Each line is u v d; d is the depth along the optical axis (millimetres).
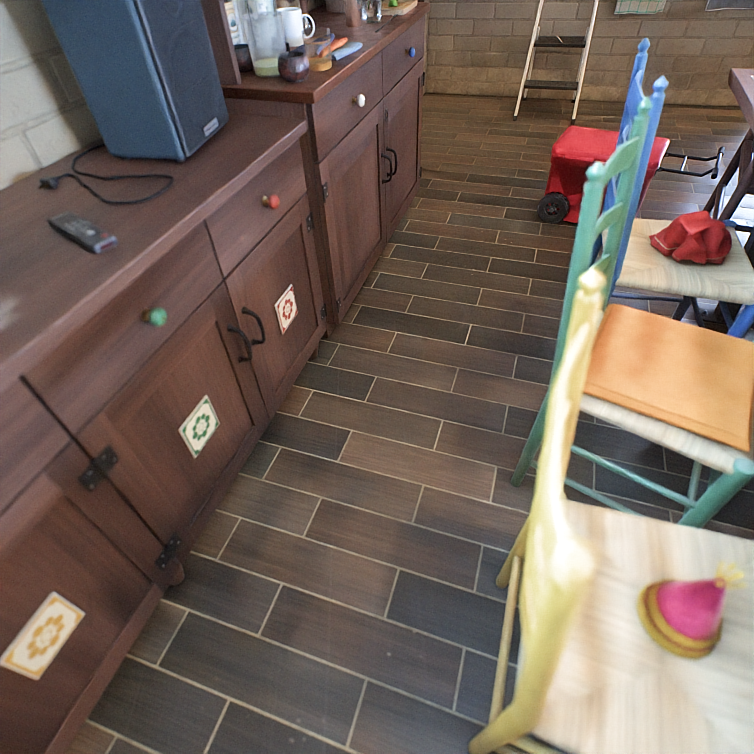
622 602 795
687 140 3214
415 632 1176
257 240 1217
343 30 1777
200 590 1268
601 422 1602
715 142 3169
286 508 1425
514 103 3900
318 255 1660
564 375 537
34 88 1074
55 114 1133
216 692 1107
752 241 1693
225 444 1287
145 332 907
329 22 1890
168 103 1015
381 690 1095
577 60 3699
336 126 1483
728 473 972
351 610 1217
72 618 888
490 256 2339
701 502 1061
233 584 1275
